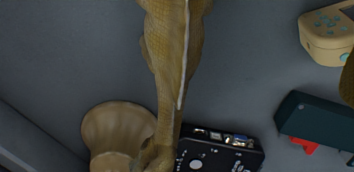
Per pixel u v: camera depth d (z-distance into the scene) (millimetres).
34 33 270
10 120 298
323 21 243
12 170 287
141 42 229
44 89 300
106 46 278
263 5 263
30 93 302
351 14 240
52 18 263
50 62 285
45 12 260
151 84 301
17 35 270
